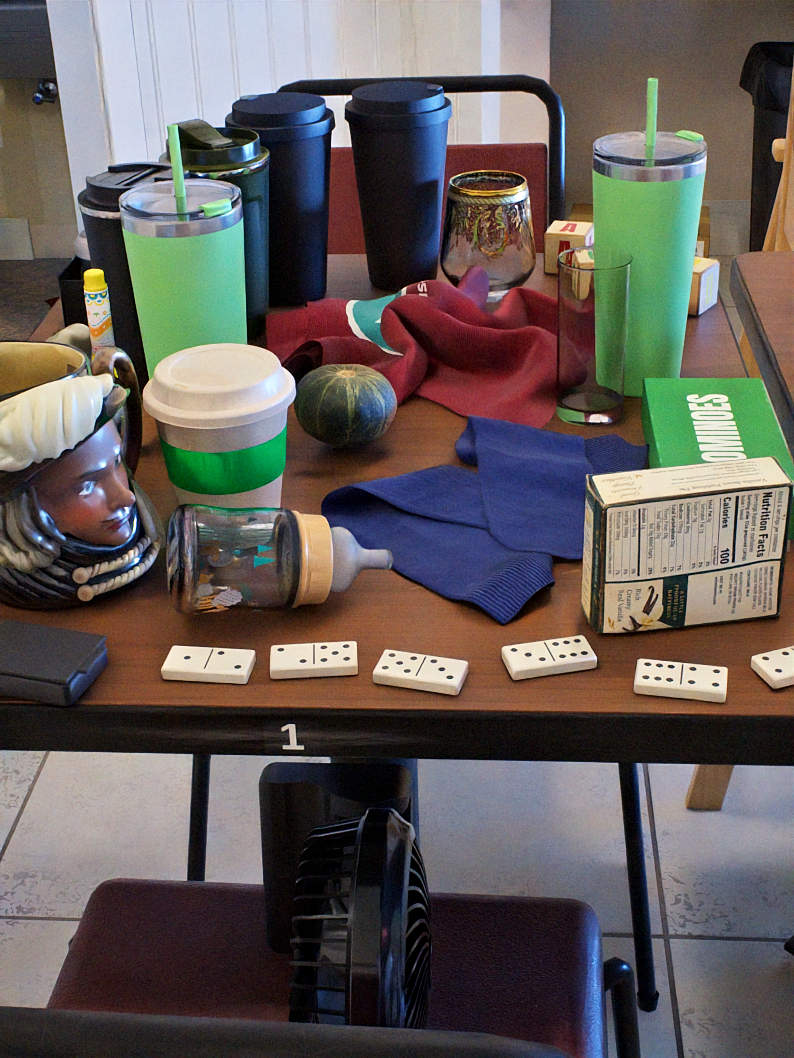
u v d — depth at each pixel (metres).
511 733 0.770
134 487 0.895
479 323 1.148
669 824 1.799
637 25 3.425
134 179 1.084
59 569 0.855
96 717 0.785
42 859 1.779
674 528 0.793
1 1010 0.463
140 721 0.784
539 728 0.767
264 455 0.896
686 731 0.762
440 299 1.151
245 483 0.898
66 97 2.734
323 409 1.002
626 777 1.472
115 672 0.810
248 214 1.172
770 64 2.922
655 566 0.802
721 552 0.806
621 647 0.816
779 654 0.791
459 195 1.255
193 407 0.868
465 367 1.156
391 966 0.796
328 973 0.837
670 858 1.746
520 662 0.792
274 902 0.986
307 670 0.796
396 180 1.277
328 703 0.778
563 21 3.432
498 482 0.980
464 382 1.142
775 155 1.835
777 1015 1.531
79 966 1.003
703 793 1.807
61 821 1.840
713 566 0.809
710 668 0.782
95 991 0.982
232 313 0.987
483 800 1.850
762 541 0.808
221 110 2.813
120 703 0.785
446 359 1.157
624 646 0.817
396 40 3.034
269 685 0.795
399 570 0.894
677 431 0.961
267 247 1.209
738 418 0.976
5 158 3.691
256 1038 0.450
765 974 1.581
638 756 0.772
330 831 0.873
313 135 1.230
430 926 0.875
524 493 0.970
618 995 1.085
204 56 2.746
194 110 2.773
